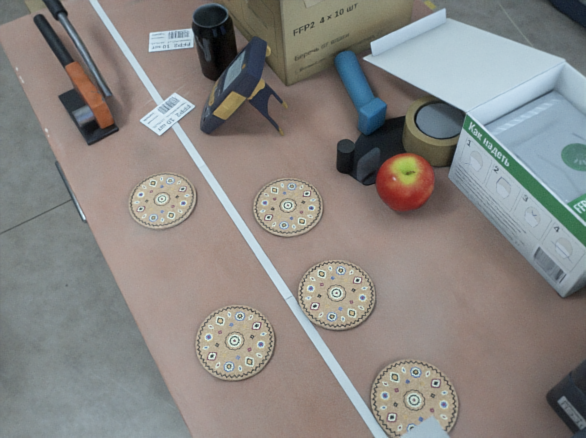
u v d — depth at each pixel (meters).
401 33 0.941
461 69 0.846
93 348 1.630
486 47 0.876
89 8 1.154
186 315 0.795
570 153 0.762
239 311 0.787
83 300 1.711
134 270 0.837
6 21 2.407
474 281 0.793
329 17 0.935
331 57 1.008
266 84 0.938
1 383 1.595
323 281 0.800
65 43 1.104
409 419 0.698
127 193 0.910
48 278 1.757
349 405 0.718
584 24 2.136
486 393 0.714
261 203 0.876
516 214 0.775
